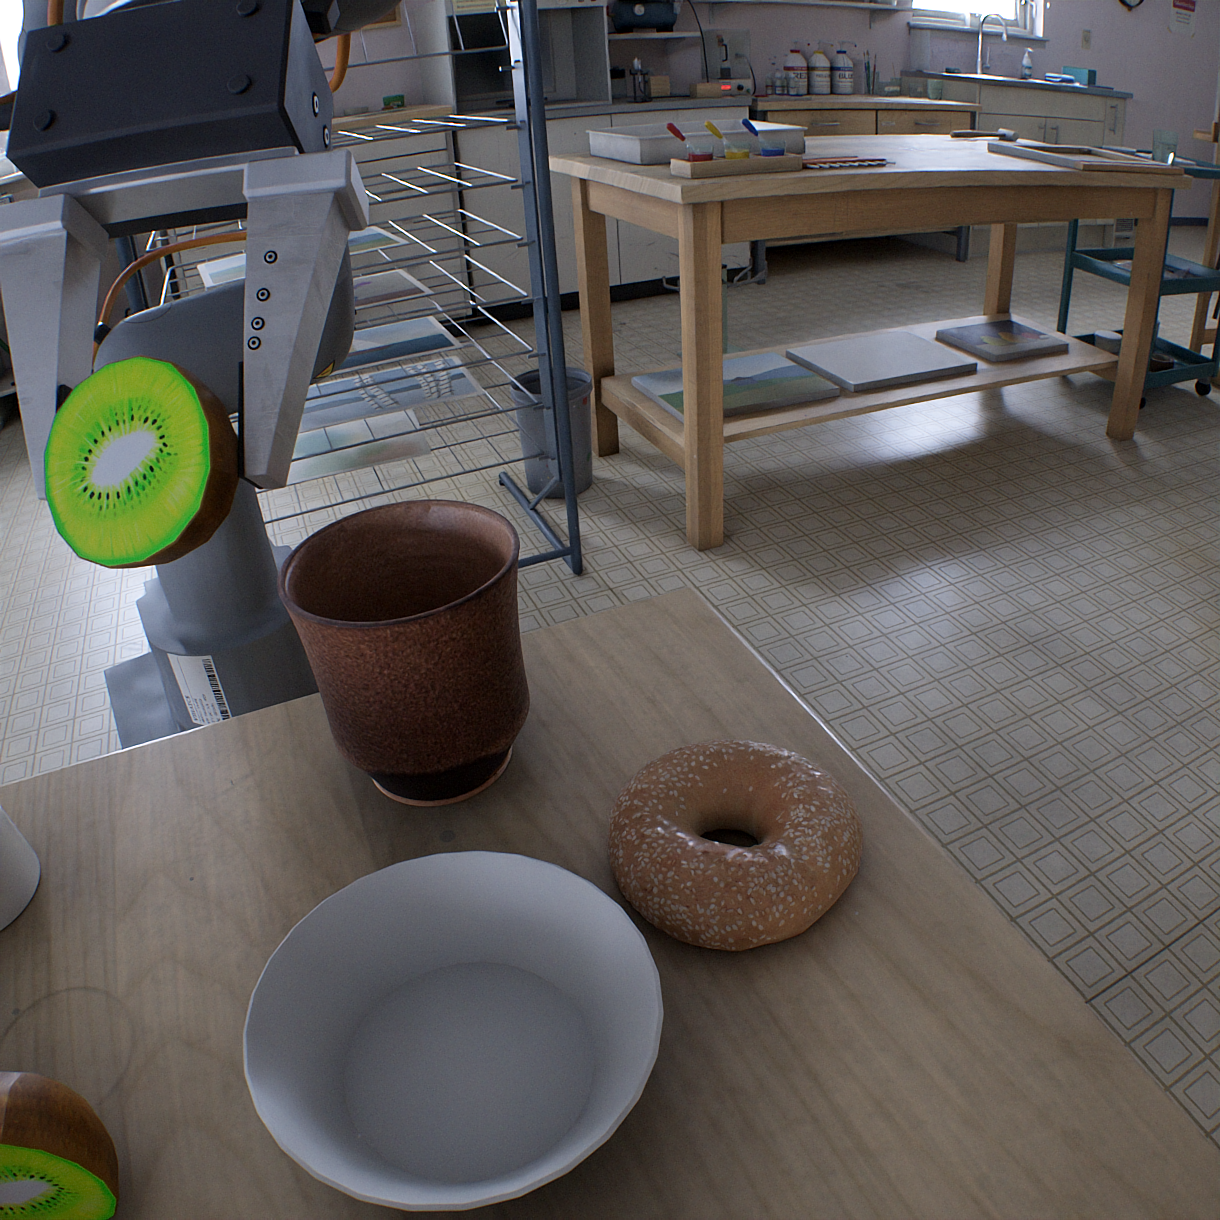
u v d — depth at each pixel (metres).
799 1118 0.237
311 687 0.628
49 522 2.341
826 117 3.529
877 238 4.654
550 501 2.209
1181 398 2.672
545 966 0.278
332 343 0.558
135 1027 0.266
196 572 0.560
